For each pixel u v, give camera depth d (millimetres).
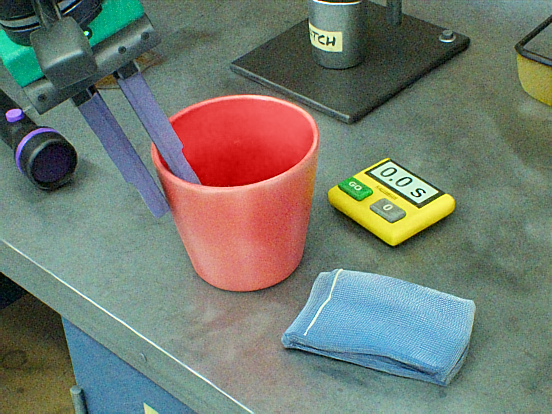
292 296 762
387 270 776
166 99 968
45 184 869
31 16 619
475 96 938
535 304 741
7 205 864
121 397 845
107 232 830
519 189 837
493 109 922
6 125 899
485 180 848
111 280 788
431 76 968
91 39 645
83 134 934
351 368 707
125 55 657
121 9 642
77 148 918
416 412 675
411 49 989
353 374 702
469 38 999
